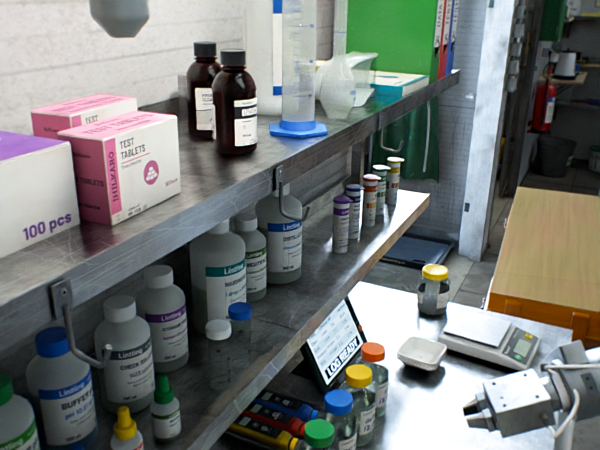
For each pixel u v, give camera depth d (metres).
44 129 0.558
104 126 0.503
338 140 0.794
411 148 3.965
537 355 1.338
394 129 4.059
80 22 0.700
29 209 0.449
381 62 1.207
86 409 0.658
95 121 0.572
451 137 3.936
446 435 1.099
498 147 3.800
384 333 1.412
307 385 1.228
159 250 0.495
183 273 0.972
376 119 0.912
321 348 1.207
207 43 0.732
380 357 1.101
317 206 1.359
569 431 1.271
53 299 0.398
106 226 0.491
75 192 0.486
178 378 0.792
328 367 1.207
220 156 0.686
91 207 0.492
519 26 3.475
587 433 2.451
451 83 1.302
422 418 1.141
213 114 0.686
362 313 1.495
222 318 0.874
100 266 0.437
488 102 3.626
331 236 1.234
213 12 0.923
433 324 1.452
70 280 0.409
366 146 4.211
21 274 0.411
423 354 1.312
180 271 0.964
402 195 1.473
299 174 0.706
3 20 0.613
